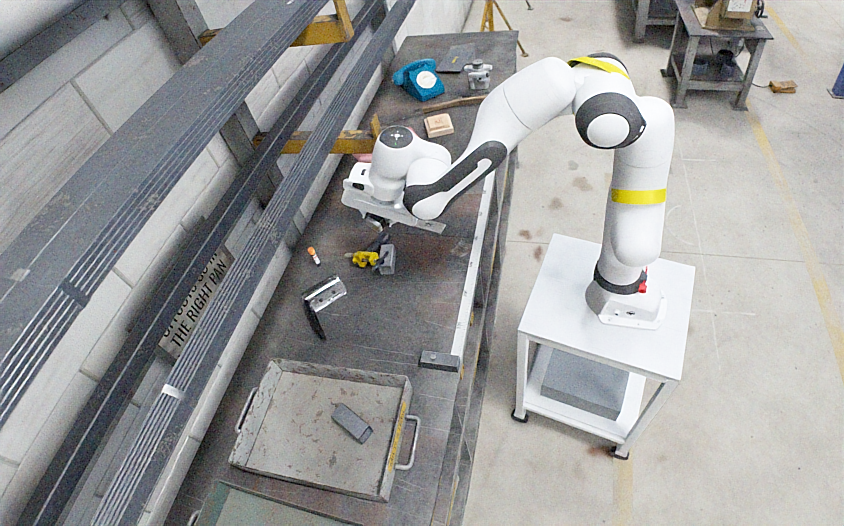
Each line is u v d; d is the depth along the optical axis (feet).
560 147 9.359
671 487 5.024
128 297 3.118
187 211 3.630
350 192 3.578
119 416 2.976
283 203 3.024
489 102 2.684
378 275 4.267
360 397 3.489
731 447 5.149
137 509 1.932
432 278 4.131
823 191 7.370
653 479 5.126
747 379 5.633
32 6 2.256
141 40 3.021
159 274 3.383
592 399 4.910
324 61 4.398
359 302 4.101
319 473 3.157
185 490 3.230
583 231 7.801
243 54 2.413
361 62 4.136
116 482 1.898
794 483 4.705
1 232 2.248
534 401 5.348
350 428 3.204
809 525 4.379
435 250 4.342
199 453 3.410
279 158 4.852
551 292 4.201
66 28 2.401
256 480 3.203
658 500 4.966
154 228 3.305
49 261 1.536
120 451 3.078
